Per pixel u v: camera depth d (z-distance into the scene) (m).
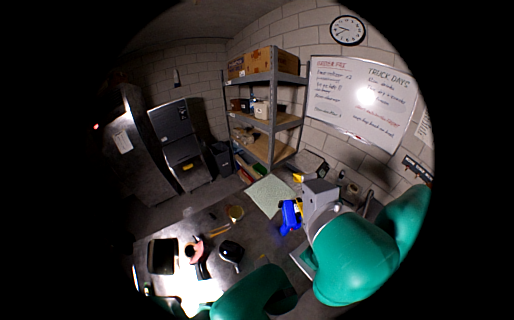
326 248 0.070
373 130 0.482
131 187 0.878
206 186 1.877
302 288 0.250
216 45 1.235
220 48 1.315
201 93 1.658
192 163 1.426
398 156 0.358
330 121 0.760
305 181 0.184
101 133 0.370
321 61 0.548
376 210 0.499
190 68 1.258
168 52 0.835
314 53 0.552
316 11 0.254
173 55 0.925
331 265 0.052
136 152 0.825
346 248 0.051
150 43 0.439
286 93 1.001
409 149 0.267
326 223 0.094
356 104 0.519
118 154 0.633
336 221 0.086
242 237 0.494
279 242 0.466
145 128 0.972
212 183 1.939
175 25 0.383
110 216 0.680
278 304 0.077
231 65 0.897
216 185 1.902
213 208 0.635
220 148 2.094
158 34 0.376
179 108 1.101
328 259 0.059
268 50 0.475
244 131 1.434
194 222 0.542
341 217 0.086
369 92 0.397
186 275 0.277
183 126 1.259
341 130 0.675
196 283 0.256
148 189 1.101
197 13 0.338
